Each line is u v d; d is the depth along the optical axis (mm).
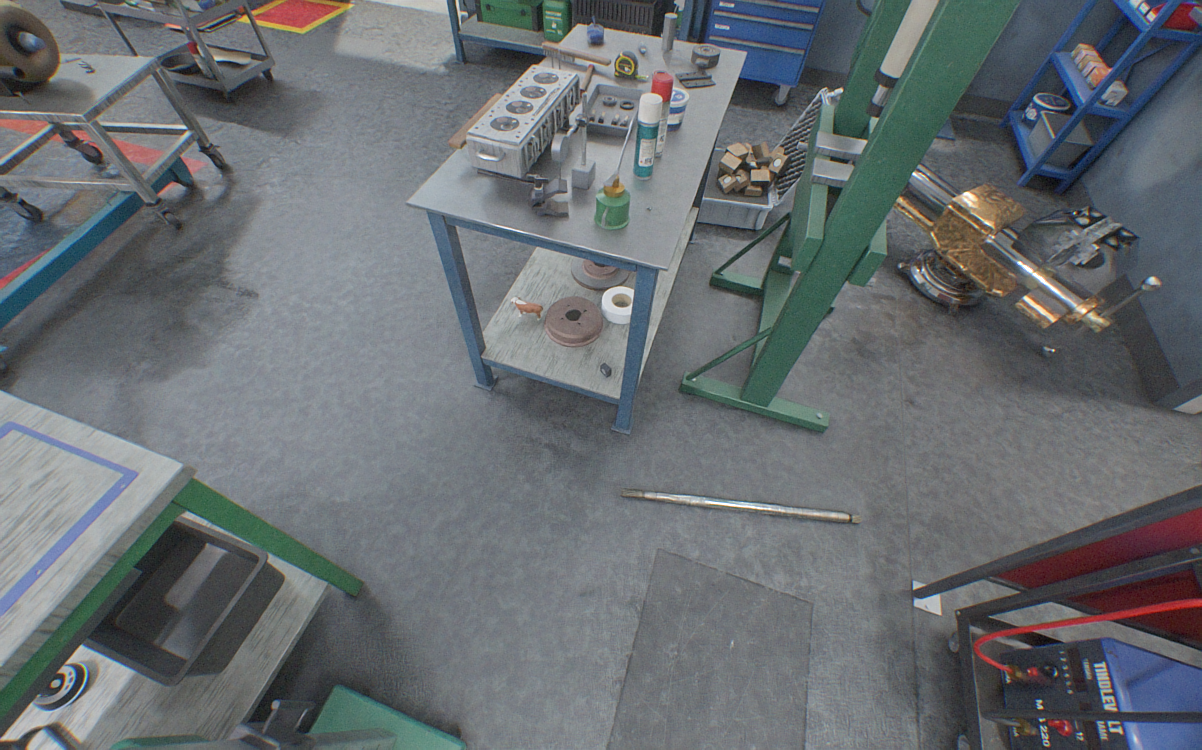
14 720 755
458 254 1412
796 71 3186
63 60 2274
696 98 1621
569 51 1727
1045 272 1994
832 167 1384
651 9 3154
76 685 1148
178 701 1155
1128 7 2438
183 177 2601
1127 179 2456
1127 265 1792
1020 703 1220
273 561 1349
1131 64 2635
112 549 727
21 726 1119
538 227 1193
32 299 2026
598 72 1716
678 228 1207
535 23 3534
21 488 769
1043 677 1179
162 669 1077
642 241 1173
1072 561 1109
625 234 1187
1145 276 2197
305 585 1315
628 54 1635
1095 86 2639
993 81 3284
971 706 1257
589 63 1757
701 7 3422
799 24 2971
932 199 2222
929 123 977
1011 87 3277
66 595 683
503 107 1260
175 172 2546
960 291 2260
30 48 1948
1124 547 1008
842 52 3435
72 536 727
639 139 1243
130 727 1124
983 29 844
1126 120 2532
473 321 1637
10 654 639
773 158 2586
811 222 1270
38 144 2481
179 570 1325
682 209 1254
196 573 1322
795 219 1500
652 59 1793
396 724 1193
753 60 3219
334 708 1209
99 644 1076
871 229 1187
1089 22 2922
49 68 2035
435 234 1339
